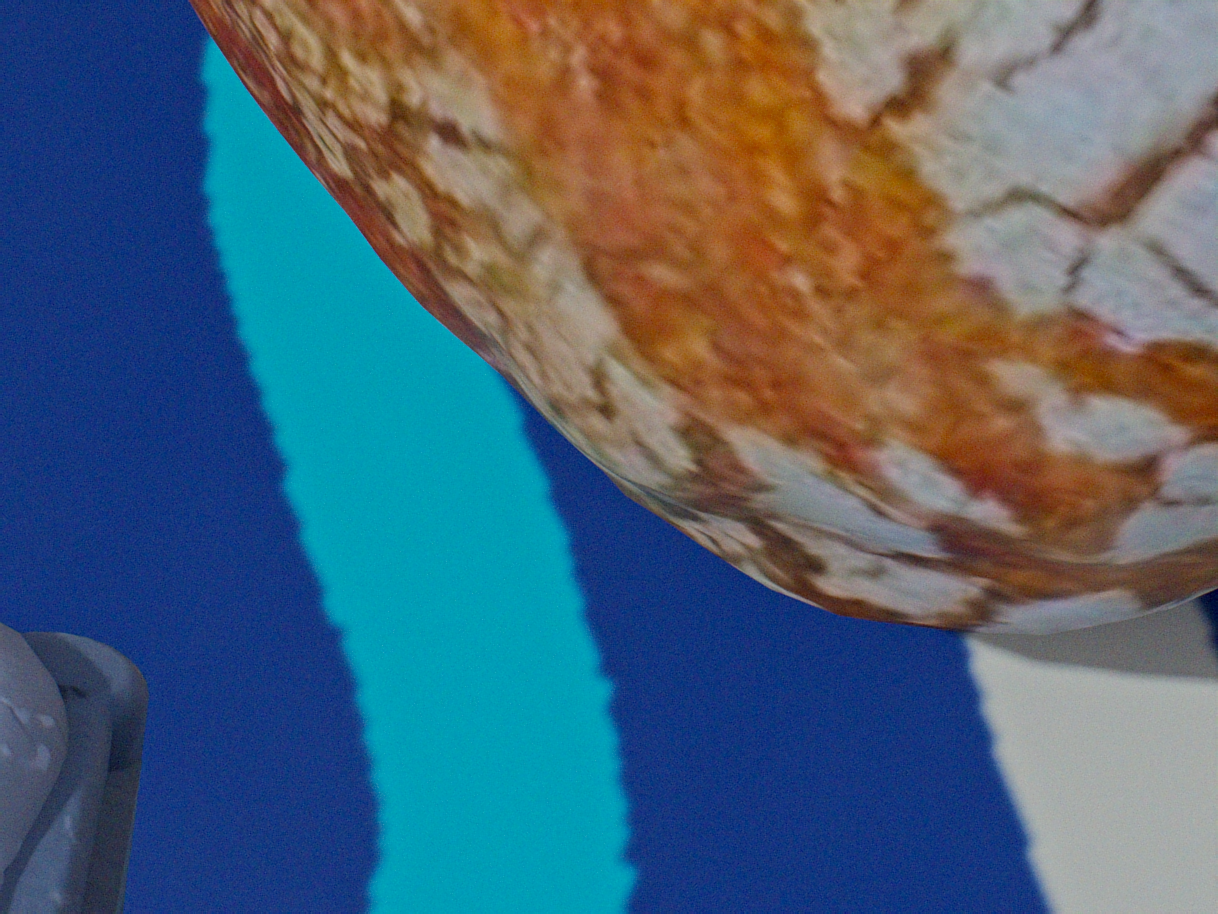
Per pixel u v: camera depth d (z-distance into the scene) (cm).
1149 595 17.7
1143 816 19.8
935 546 17.1
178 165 21.3
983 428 16.2
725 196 15.5
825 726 20.1
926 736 20.0
